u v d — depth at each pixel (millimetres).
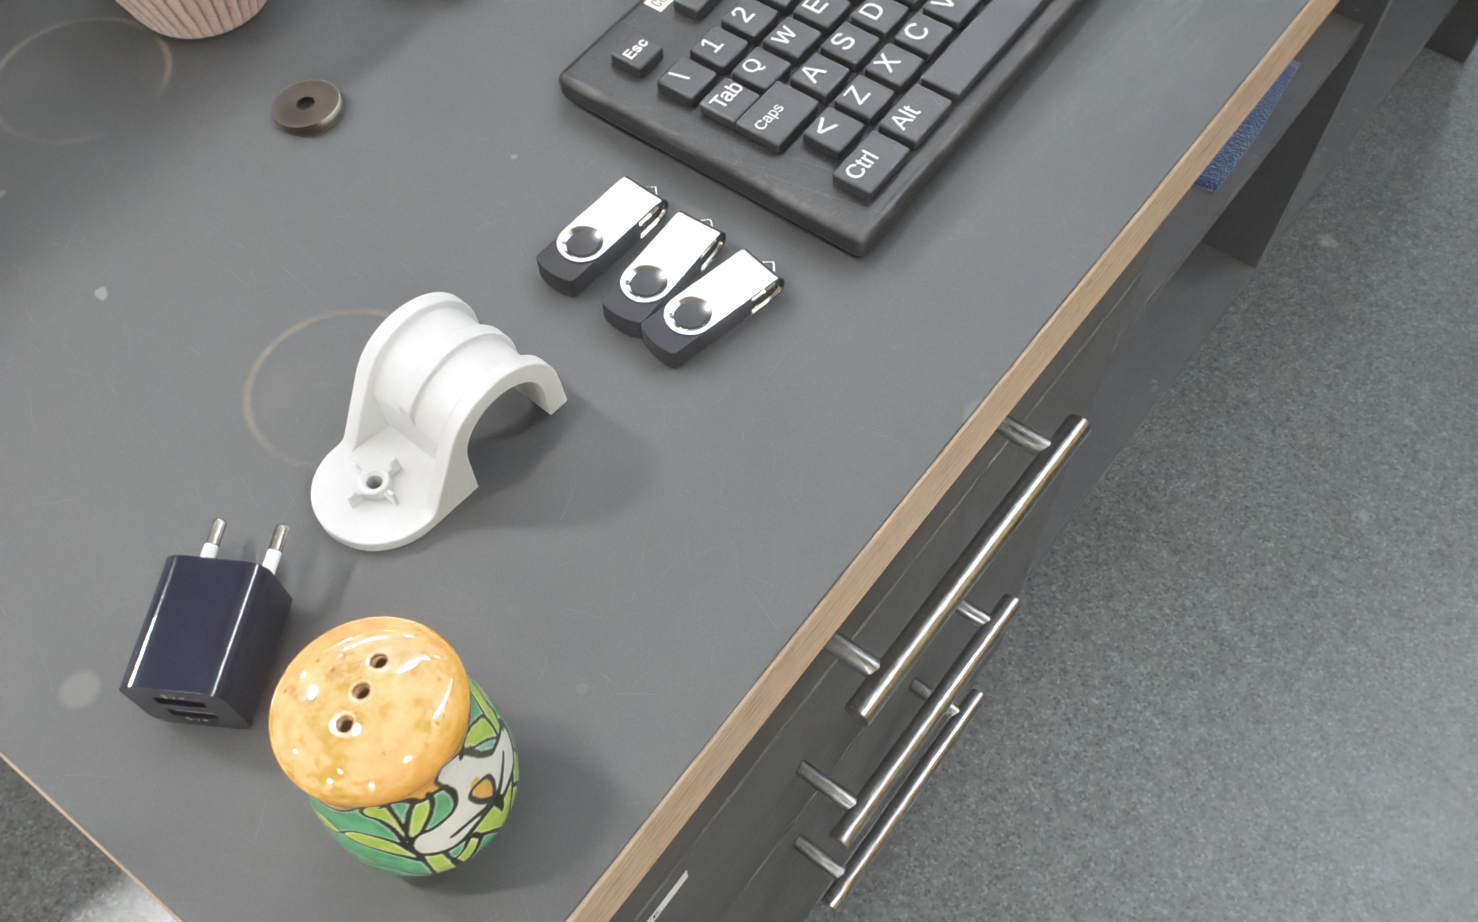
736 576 400
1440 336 1484
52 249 471
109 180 487
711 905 701
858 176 453
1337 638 1309
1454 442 1416
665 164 484
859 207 453
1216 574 1347
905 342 442
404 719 296
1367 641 1307
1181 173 490
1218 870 1202
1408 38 1575
